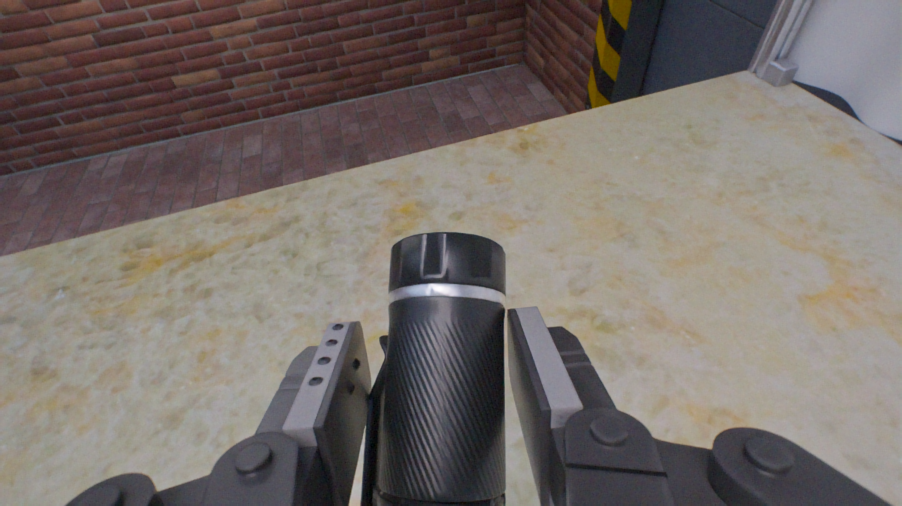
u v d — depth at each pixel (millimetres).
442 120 2274
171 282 518
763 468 54
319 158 2164
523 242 504
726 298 430
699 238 482
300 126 2379
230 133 2401
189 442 390
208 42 2125
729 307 423
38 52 1987
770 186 522
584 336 419
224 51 2167
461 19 2326
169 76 2193
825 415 352
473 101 2368
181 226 583
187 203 2036
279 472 61
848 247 455
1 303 524
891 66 542
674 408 367
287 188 613
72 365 456
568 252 488
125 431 402
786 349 390
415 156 632
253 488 59
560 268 474
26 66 2015
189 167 2226
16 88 2068
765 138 580
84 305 508
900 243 451
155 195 2102
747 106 630
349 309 467
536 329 91
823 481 53
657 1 1629
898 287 419
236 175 2142
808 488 52
